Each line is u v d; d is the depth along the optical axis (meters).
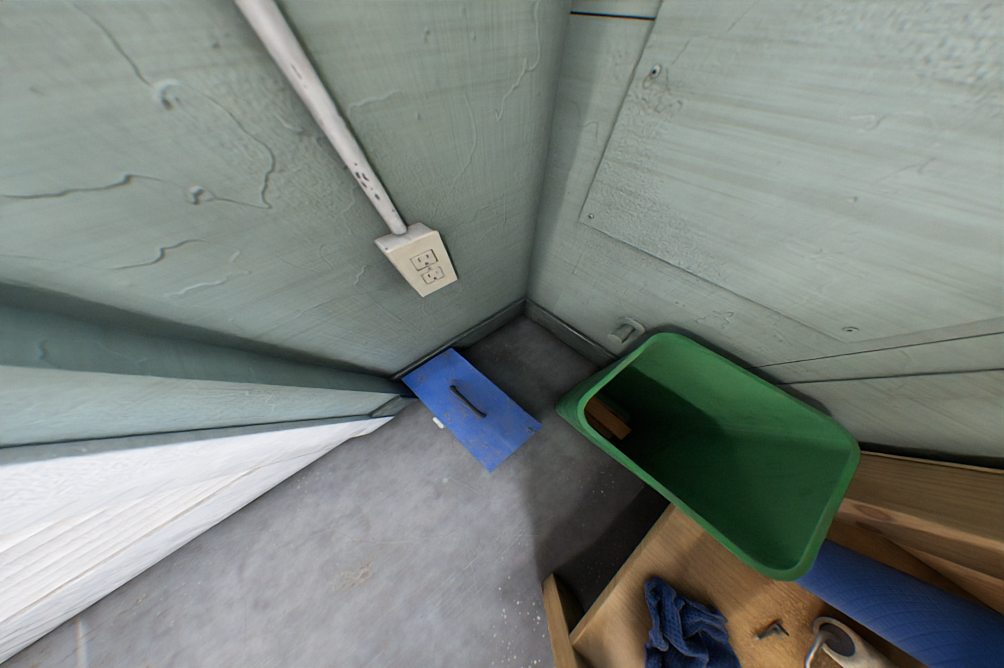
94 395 0.157
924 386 0.222
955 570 0.343
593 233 0.359
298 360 0.337
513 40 0.189
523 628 0.436
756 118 0.170
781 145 0.172
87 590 0.388
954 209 0.145
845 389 0.274
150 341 0.192
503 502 0.539
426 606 0.452
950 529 0.210
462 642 0.427
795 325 0.262
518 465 0.579
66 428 0.163
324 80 0.147
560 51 0.218
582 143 0.271
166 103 0.121
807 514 0.230
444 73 0.180
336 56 0.142
